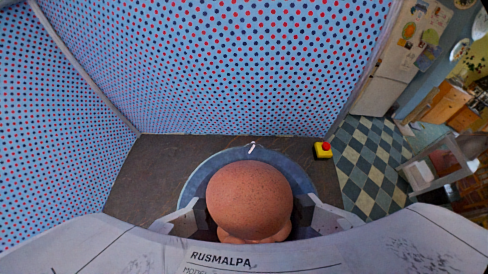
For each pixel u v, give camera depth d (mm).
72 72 309
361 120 1412
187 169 569
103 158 512
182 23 254
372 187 901
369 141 1203
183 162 594
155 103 533
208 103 499
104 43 276
